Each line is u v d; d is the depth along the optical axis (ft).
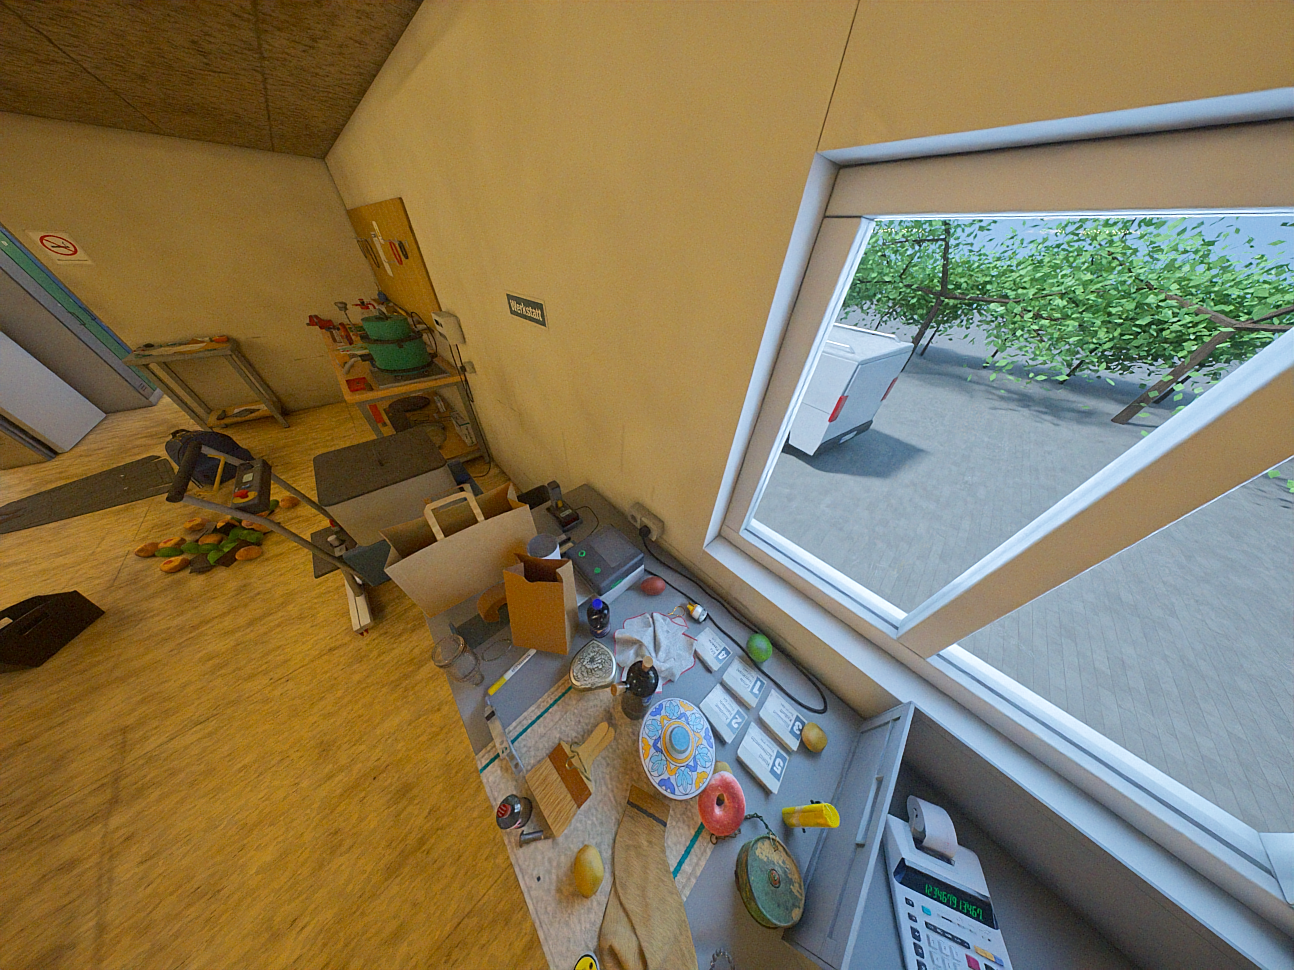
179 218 7.991
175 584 5.703
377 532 4.724
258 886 3.137
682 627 2.825
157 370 8.866
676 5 1.387
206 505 3.407
